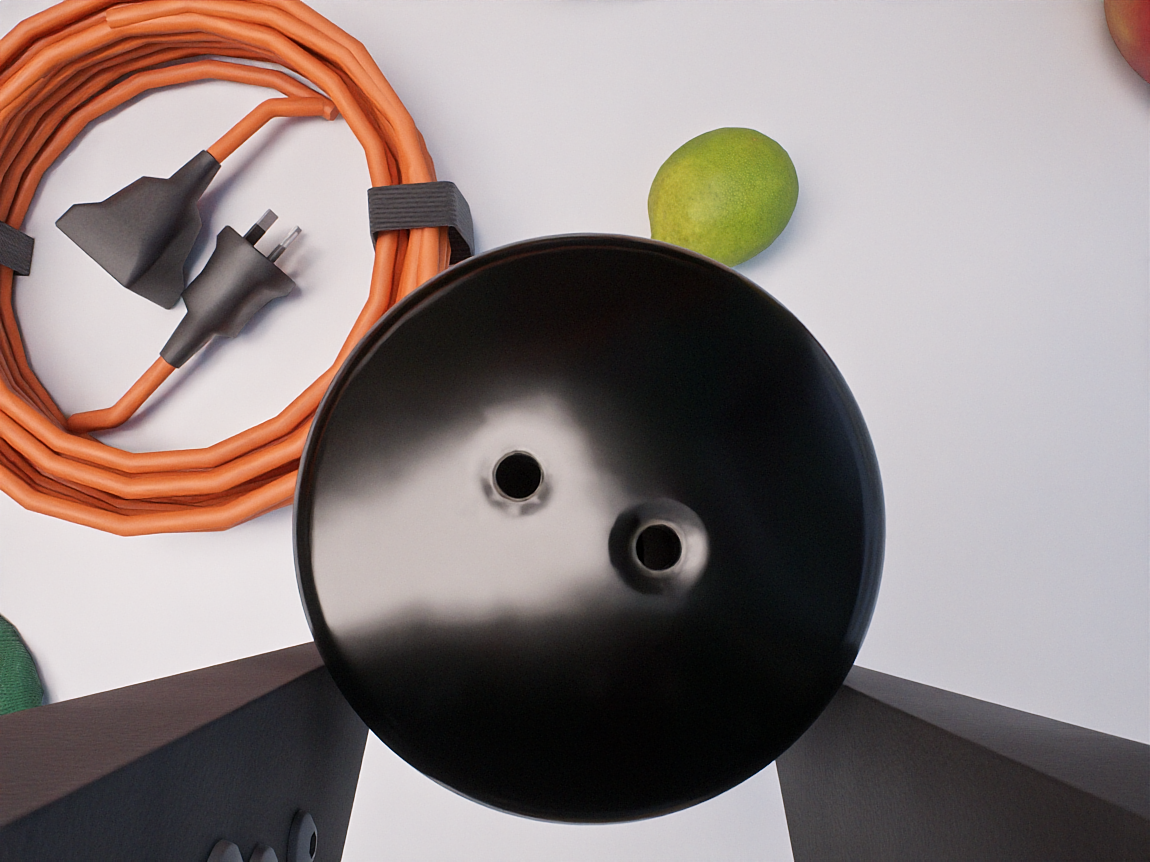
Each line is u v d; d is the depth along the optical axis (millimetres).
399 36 416
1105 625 401
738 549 74
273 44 365
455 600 73
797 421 76
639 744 72
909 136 416
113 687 393
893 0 421
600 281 79
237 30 365
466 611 73
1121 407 408
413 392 77
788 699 73
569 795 72
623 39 417
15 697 375
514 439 75
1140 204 415
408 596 74
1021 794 53
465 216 373
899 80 418
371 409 77
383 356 78
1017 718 71
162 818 51
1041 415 407
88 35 363
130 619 396
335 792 95
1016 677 399
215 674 80
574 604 73
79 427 387
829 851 89
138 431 402
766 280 410
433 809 392
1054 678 399
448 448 76
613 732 72
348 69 362
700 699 72
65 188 409
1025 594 402
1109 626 401
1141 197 416
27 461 373
